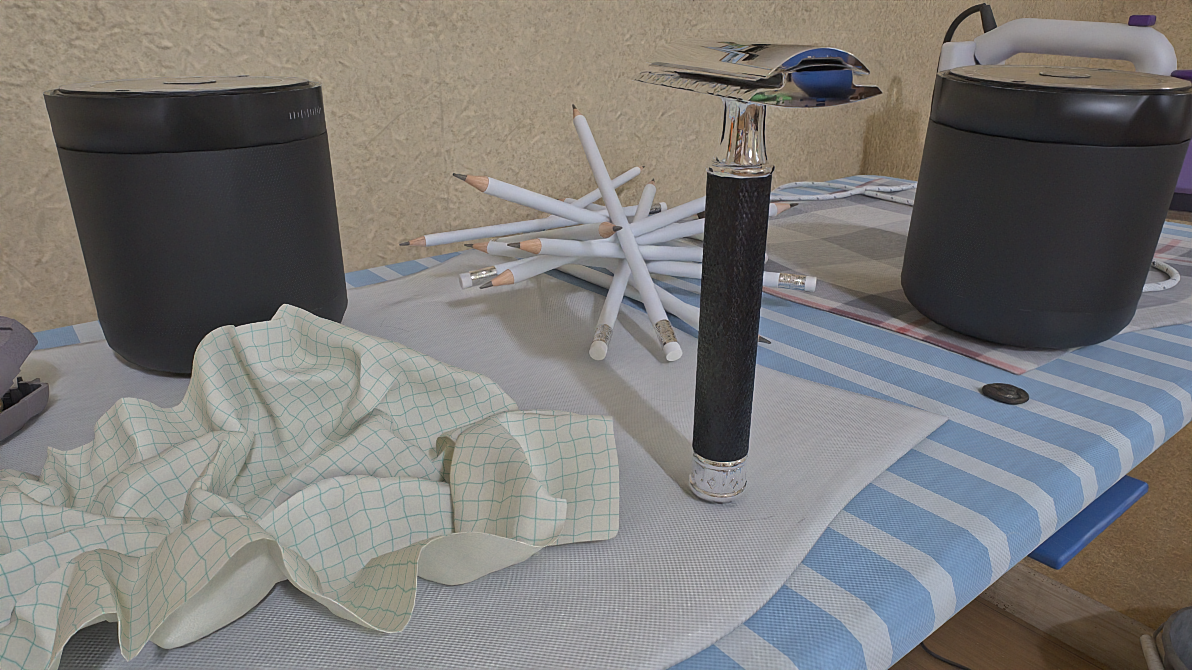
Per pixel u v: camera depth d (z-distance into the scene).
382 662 0.179
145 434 0.240
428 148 0.560
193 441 0.234
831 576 0.209
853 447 0.267
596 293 0.421
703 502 0.239
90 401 0.304
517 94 0.592
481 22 0.557
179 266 0.294
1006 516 0.236
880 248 0.504
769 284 0.386
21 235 0.429
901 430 0.277
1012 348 0.349
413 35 0.530
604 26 0.622
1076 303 0.326
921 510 0.237
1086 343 0.338
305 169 0.313
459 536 0.177
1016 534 0.233
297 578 0.165
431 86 0.548
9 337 0.274
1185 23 1.067
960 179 0.333
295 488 0.232
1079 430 0.282
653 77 0.204
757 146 0.197
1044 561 0.311
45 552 0.176
